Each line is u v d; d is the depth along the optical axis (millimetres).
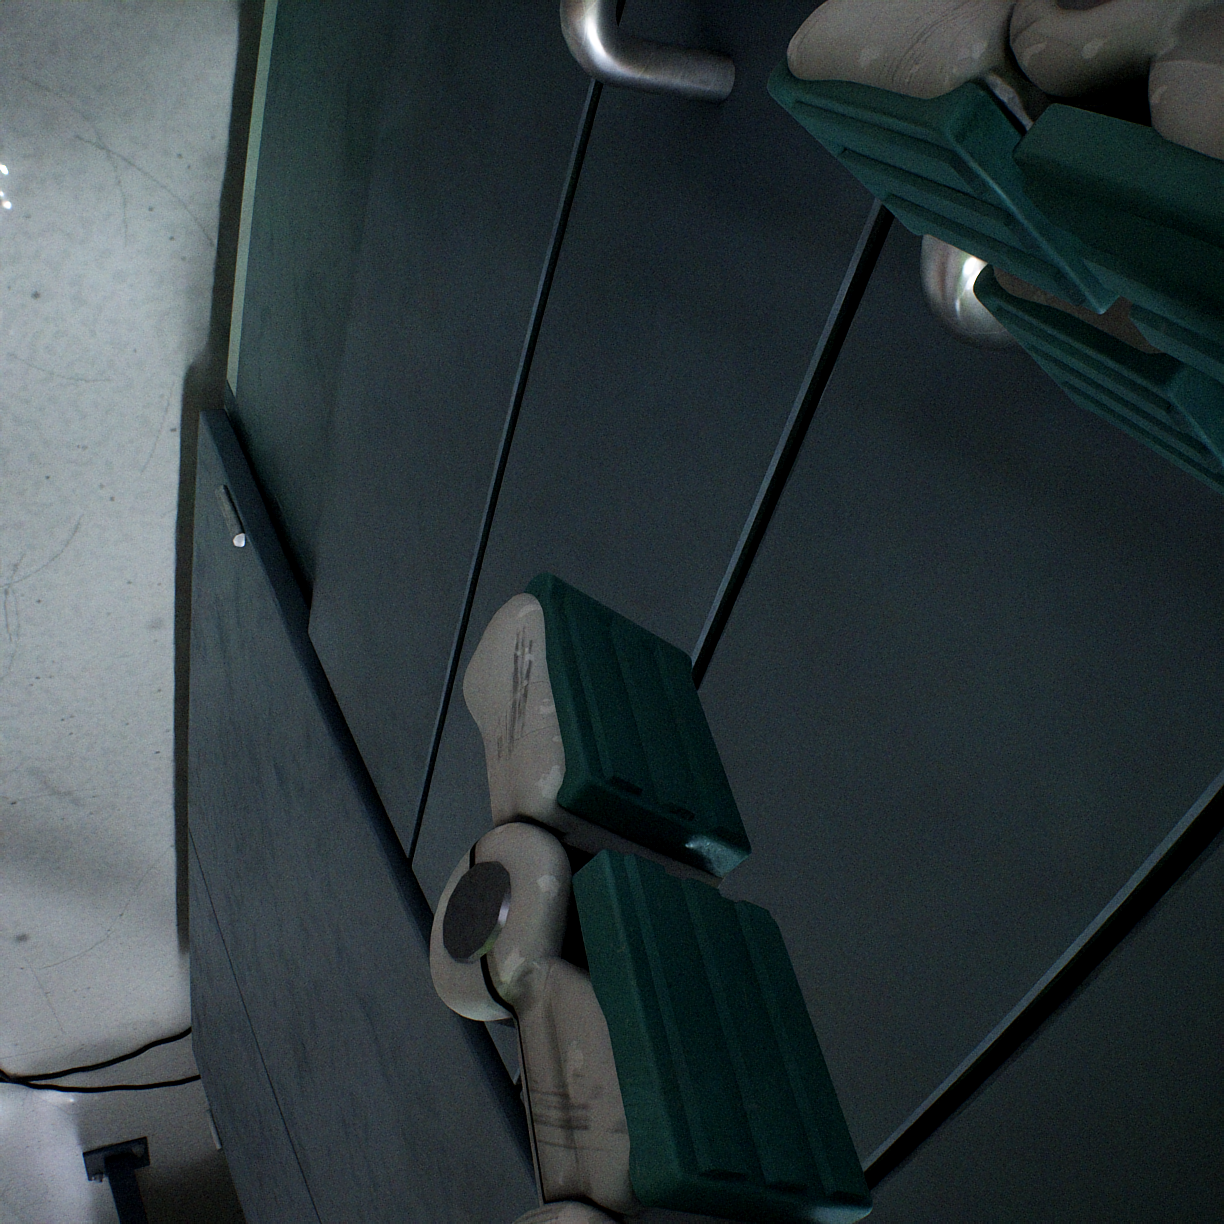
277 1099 802
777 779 243
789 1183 60
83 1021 1302
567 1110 65
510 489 338
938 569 196
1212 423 73
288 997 703
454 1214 471
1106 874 171
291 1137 779
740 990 71
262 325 631
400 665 440
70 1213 1638
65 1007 1266
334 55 483
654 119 252
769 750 245
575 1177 62
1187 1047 160
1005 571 183
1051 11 53
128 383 799
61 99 644
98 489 845
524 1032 73
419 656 421
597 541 297
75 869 1117
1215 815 160
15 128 642
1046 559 175
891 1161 237
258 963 777
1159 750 161
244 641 669
